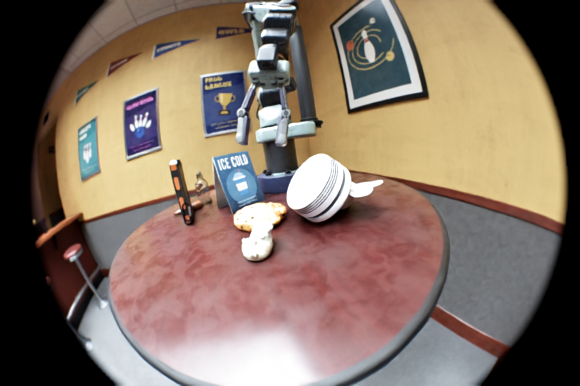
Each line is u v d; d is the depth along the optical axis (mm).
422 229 182
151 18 652
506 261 254
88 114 653
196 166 1480
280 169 474
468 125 430
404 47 556
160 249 206
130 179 1165
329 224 250
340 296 119
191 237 249
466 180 501
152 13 578
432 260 125
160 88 1125
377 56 745
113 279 107
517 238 215
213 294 128
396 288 110
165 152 1312
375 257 158
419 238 167
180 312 98
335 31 945
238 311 110
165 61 1050
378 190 367
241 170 383
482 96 308
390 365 452
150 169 1265
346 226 236
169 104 1221
